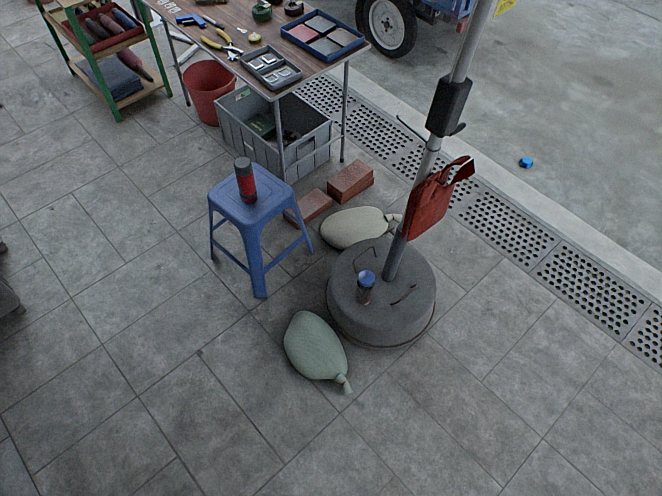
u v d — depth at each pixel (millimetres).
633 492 1690
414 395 1878
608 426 1820
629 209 2442
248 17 2116
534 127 2790
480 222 2380
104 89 2566
